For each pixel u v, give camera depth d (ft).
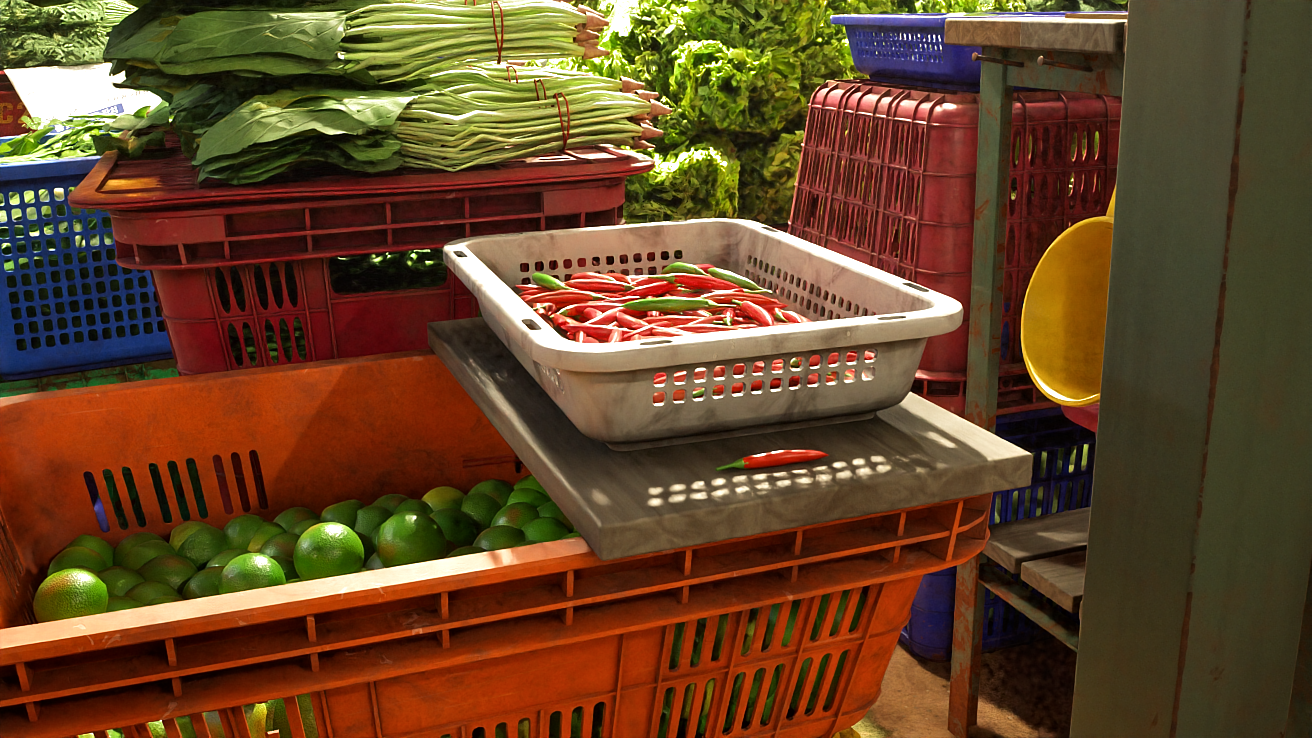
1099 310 3.390
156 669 1.848
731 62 6.026
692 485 2.128
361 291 3.844
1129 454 2.605
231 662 1.871
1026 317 3.335
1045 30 3.331
